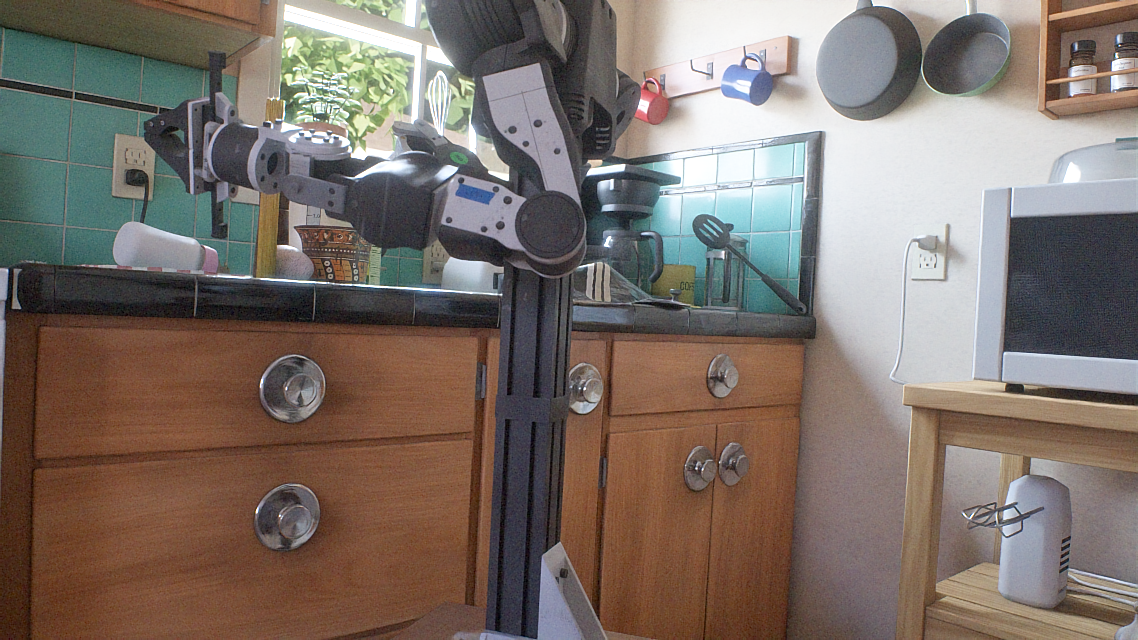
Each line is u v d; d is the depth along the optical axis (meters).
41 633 0.848
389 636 1.135
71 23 1.266
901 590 1.165
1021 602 1.163
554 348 0.840
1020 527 1.164
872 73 1.639
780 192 1.868
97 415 0.879
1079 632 1.057
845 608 1.715
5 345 0.826
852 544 1.709
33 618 0.843
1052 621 1.093
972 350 1.534
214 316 0.943
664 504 1.511
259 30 1.283
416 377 1.148
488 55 0.686
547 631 0.835
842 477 1.734
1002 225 1.086
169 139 0.755
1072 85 1.359
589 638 0.876
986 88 1.482
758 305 1.905
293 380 0.998
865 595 1.681
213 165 0.712
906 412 1.631
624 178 1.859
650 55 2.210
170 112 0.730
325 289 1.032
